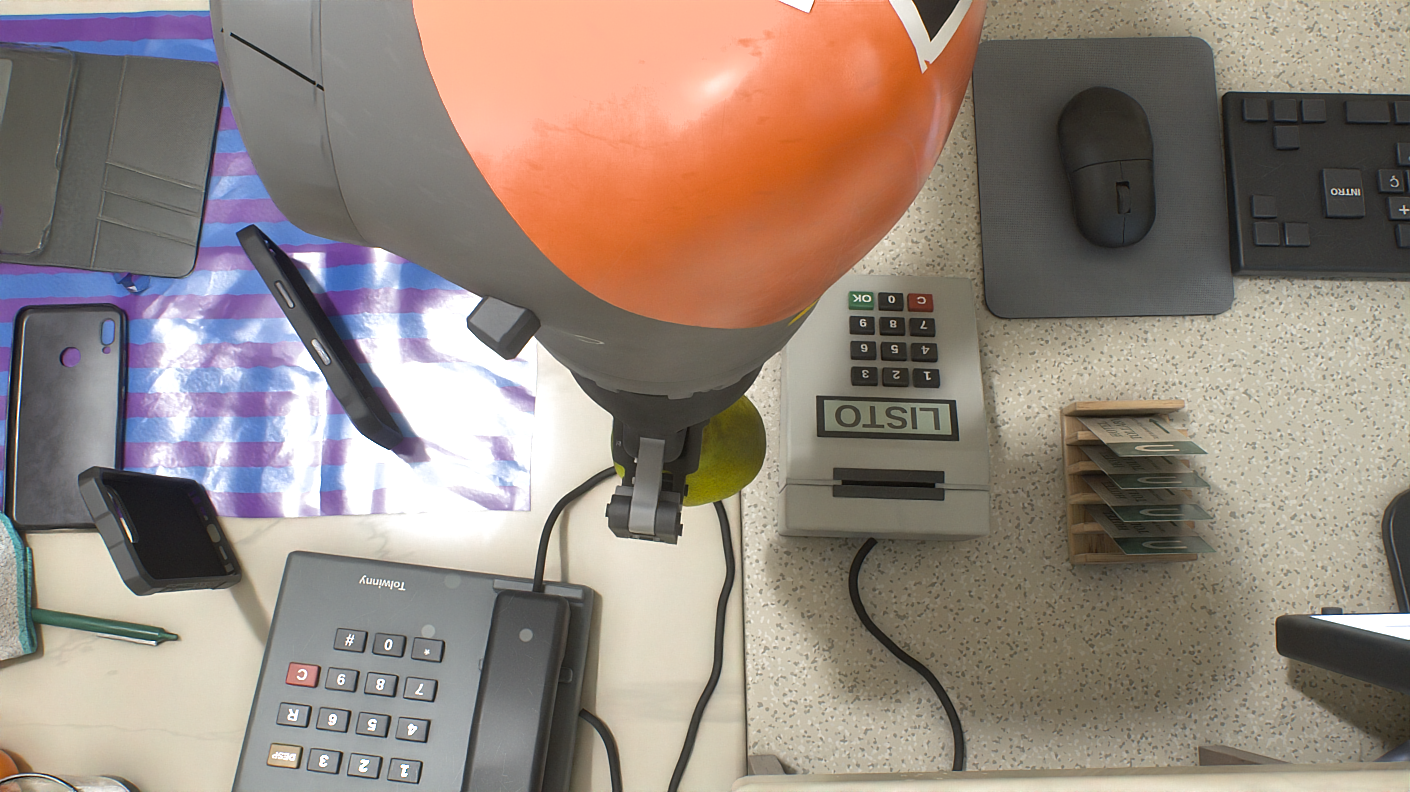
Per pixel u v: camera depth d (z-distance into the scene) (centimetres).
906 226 86.4
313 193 26.1
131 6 88.8
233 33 24.0
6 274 85.7
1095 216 83.4
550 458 83.9
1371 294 85.8
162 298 85.3
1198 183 86.5
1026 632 82.3
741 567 83.4
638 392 36.3
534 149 22.5
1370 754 81.1
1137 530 78.0
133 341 84.8
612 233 23.6
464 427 84.2
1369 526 83.4
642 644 82.1
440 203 24.5
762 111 21.2
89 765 80.9
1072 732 81.3
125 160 86.3
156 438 83.9
